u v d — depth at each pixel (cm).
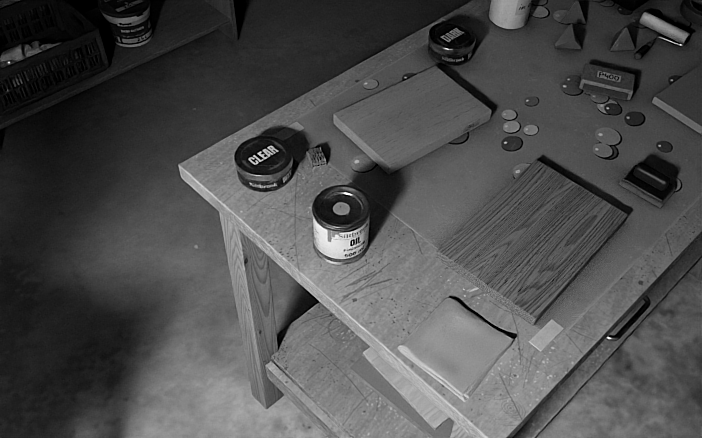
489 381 114.1
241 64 290.4
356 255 124.8
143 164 252.8
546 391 114.0
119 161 252.6
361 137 141.4
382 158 138.4
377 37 309.6
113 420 195.5
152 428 195.2
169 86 278.5
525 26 173.4
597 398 213.5
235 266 156.5
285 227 129.1
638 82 164.3
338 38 306.6
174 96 275.3
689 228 138.3
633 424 209.4
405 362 114.8
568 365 117.3
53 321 212.0
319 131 144.8
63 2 261.6
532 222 132.5
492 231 130.2
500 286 122.9
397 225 131.9
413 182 138.7
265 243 127.0
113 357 206.8
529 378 115.1
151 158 254.9
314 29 308.8
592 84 159.0
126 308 217.0
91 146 255.7
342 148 142.5
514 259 126.8
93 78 262.8
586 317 123.4
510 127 150.9
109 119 264.6
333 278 123.4
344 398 179.9
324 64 295.3
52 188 242.4
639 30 176.9
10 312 212.5
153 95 274.6
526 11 170.0
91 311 215.3
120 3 267.4
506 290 122.5
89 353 206.9
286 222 129.8
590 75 159.7
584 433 206.2
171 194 245.7
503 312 122.4
